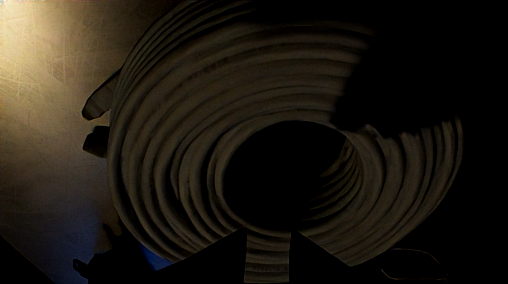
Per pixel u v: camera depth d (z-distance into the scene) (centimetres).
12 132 21.0
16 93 19.2
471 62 19.7
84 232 28.1
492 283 38.4
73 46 17.7
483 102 21.7
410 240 31.5
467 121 22.7
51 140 21.8
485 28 18.1
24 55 17.6
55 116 20.6
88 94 19.9
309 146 23.7
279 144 23.5
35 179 23.9
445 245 32.4
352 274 9.4
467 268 35.6
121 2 16.4
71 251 29.6
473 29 18.2
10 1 15.5
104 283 27.0
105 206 26.3
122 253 29.3
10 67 18.0
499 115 22.4
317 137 23.2
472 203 28.6
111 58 18.5
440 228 30.6
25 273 180.6
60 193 25.0
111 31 17.4
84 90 19.6
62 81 19.1
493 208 29.2
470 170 25.9
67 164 23.3
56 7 16.1
